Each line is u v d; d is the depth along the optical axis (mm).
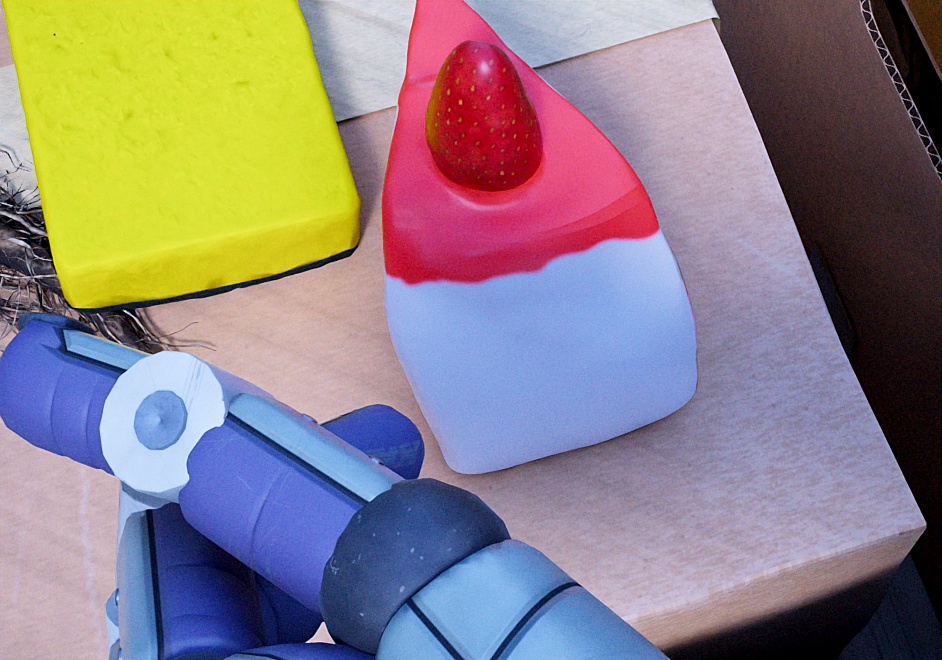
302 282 405
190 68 402
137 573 185
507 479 379
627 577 367
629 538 371
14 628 369
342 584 165
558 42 432
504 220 337
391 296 346
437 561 163
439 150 329
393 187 339
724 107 423
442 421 360
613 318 352
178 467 178
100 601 371
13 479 386
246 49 406
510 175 329
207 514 177
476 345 348
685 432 382
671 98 424
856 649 653
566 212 337
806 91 638
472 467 372
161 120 394
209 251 382
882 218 588
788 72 656
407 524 165
